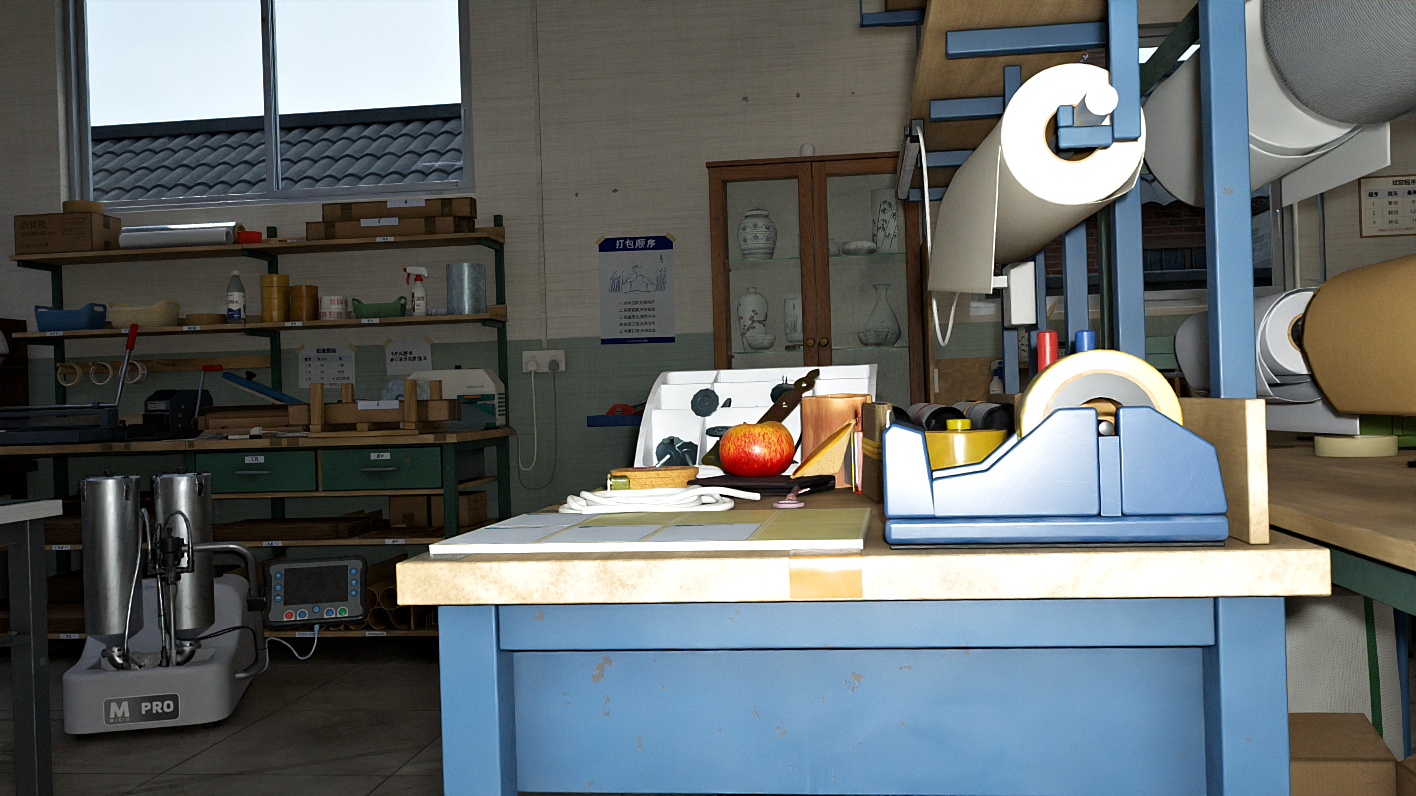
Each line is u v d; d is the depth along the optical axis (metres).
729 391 1.561
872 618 0.773
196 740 3.306
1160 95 1.492
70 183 5.123
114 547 3.393
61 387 5.020
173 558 3.288
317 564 3.510
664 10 4.752
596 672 0.835
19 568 2.011
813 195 4.315
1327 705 1.852
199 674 3.381
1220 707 0.744
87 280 5.057
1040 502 0.755
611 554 0.794
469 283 4.607
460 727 0.801
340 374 4.923
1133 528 0.745
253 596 3.460
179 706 3.366
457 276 4.604
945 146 1.739
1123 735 0.792
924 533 0.768
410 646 4.499
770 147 4.705
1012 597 0.738
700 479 1.252
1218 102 0.833
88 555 3.389
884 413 1.085
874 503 1.093
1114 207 1.154
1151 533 0.744
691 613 0.787
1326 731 1.698
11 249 5.099
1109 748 0.793
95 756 3.182
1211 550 0.725
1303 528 0.910
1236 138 0.832
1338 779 1.641
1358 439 1.502
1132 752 0.791
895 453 0.770
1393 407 0.981
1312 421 1.370
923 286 4.230
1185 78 1.373
